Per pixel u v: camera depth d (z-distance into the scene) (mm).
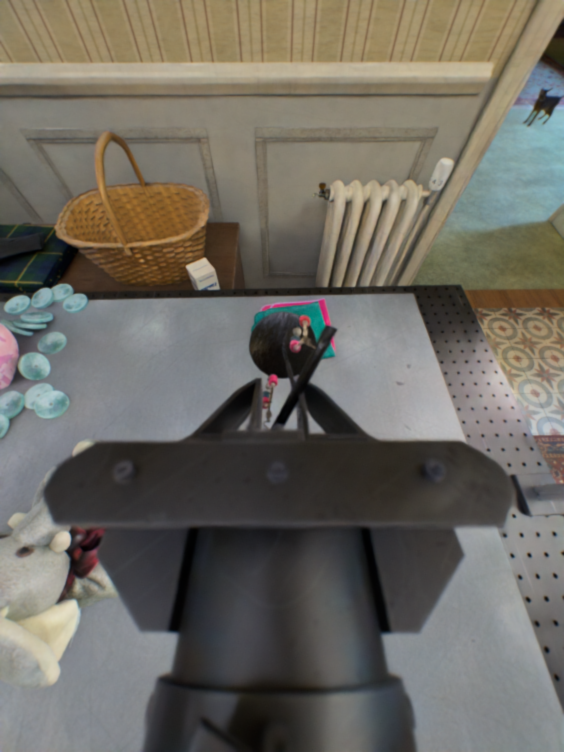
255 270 1326
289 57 713
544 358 1434
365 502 61
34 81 729
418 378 527
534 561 389
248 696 50
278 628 58
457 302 621
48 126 830
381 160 923
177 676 62
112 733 310
